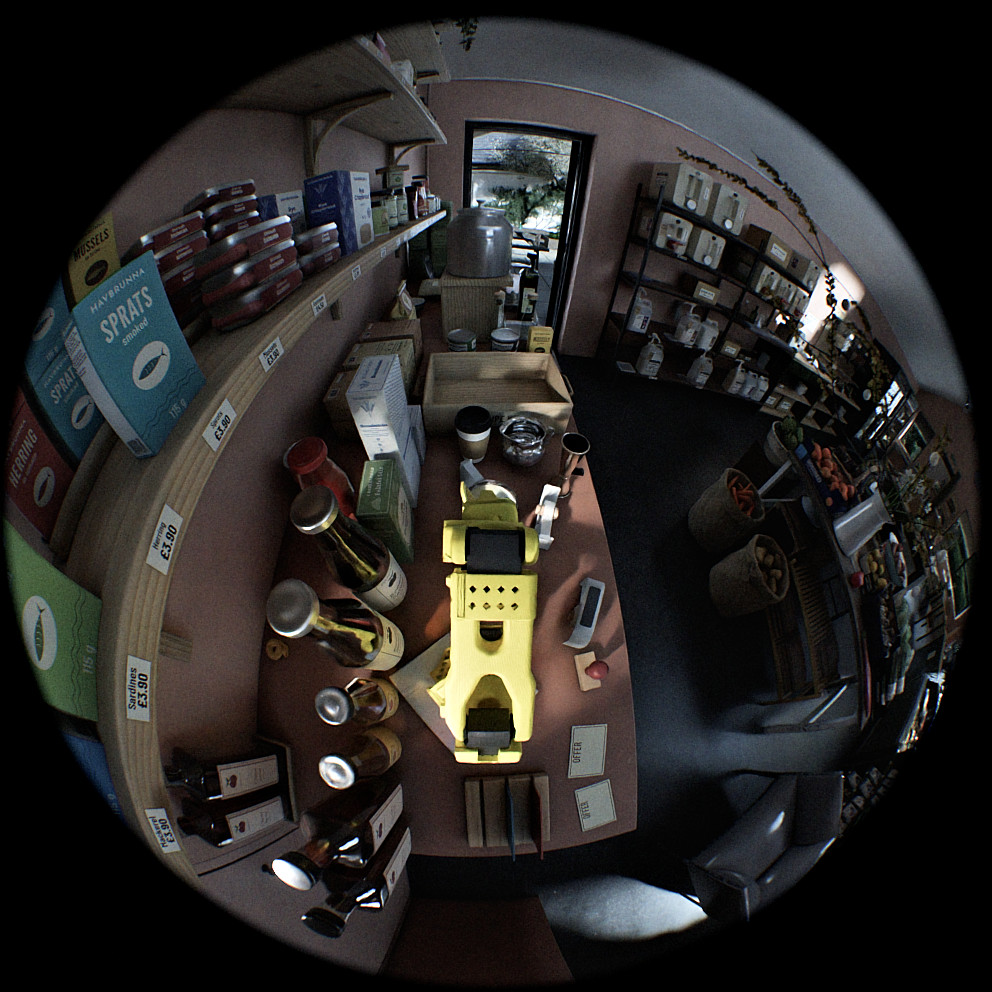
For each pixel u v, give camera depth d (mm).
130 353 55
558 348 2612
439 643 395
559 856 665
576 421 2078
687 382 2204
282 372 444
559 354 2601
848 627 1143
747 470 1765
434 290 1014
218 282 124
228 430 129
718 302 1898
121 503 73
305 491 230
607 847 671
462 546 176
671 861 524
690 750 935
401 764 302
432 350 821
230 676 275
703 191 838
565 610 441
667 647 1254
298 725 309
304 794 243
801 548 993
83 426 66
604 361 2606
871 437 2209
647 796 824
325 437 615
